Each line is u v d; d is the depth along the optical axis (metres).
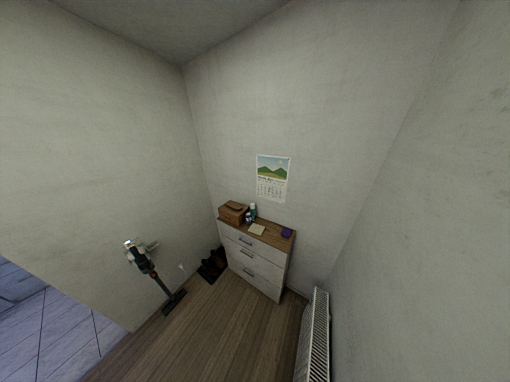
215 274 1.519
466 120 0.254
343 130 0.591
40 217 0.577
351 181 0.660
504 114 0.198
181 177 1.178
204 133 1.139
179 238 1.294
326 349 0.583
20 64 0.471
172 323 1.132
